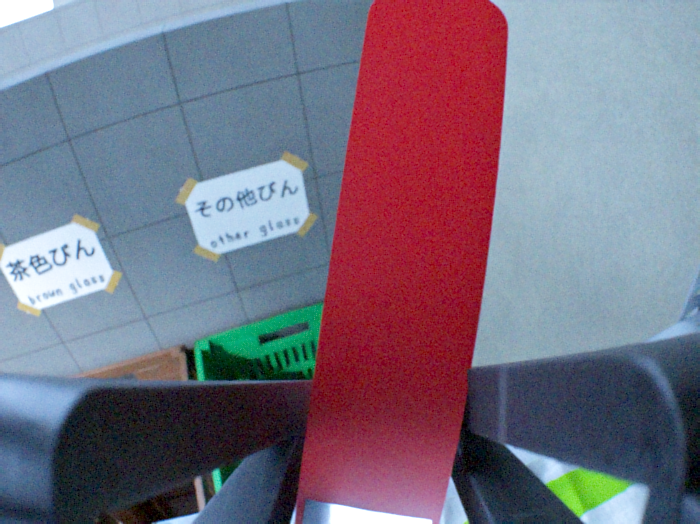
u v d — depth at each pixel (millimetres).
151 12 1989
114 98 695
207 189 840
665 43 298
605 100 389
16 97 628
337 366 72
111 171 760
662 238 370
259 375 1088
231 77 744
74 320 891
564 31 406
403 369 71
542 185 532
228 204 870
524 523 58
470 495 70
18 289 807
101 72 664
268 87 774
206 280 946
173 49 686
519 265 636
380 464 71
